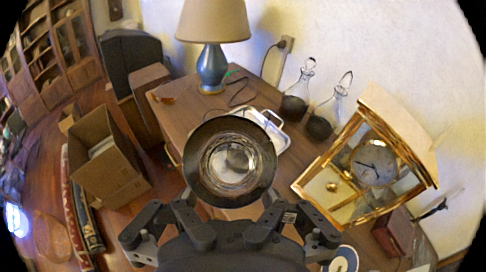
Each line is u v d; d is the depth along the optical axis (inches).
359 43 13.77
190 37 15.24
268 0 19.53
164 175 50.97
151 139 52.32
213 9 13.29
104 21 65.72
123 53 28.43
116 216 37.59
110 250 29.29
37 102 42.65
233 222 3.84
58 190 33.39
